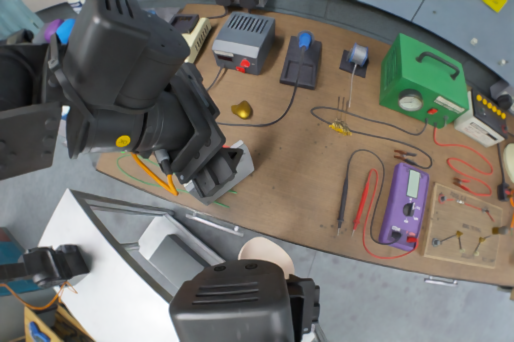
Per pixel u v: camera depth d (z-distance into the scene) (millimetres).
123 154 494
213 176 225
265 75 519
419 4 351
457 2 284
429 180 442
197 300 91
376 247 420
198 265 1047
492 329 959
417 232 392
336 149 470
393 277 1195
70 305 464
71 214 525
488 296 1054
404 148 462
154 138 174
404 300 1151
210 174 224
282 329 82
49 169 1493
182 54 122
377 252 417
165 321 455
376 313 1150
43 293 1056
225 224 1332
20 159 91
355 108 489
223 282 107
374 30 524
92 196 651
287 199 453
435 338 1045
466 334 1004
